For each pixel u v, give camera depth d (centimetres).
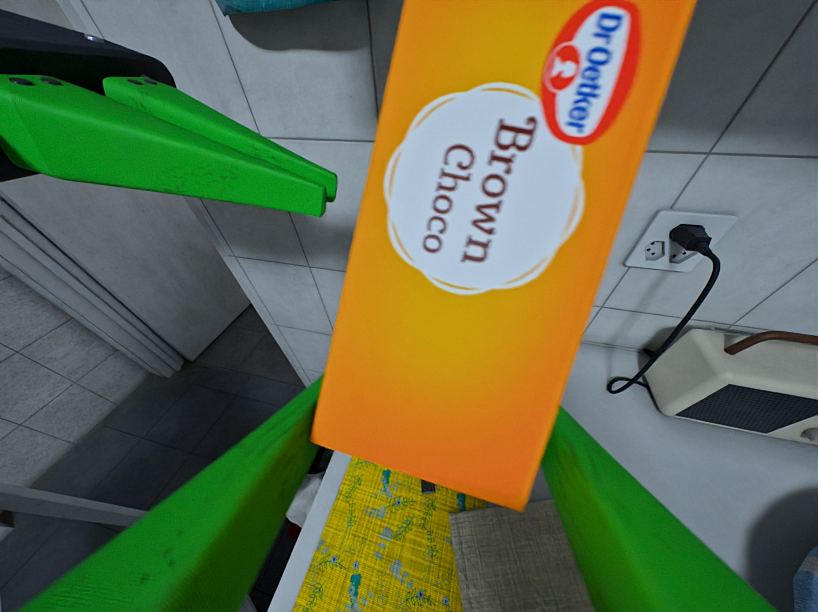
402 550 31.2
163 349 145.4
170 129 9.5
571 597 28.1
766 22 22.7
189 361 158.9
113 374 135.2
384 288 6.4
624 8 5.3
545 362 6.1
